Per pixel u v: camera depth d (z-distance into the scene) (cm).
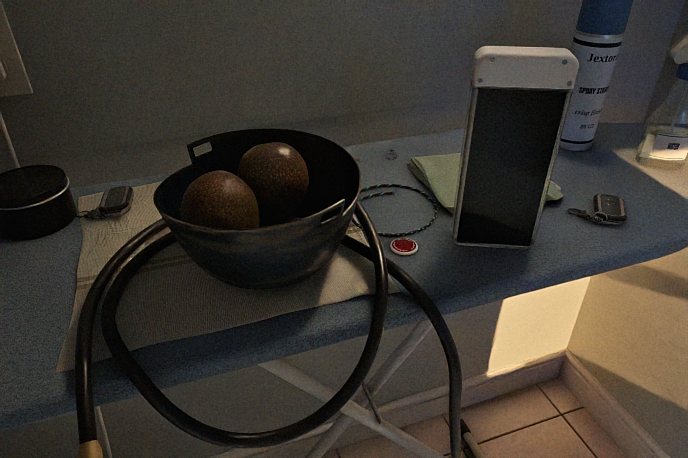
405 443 89.8
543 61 45.3
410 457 130.5
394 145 79.9
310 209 58.2
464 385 137.5
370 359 45.9
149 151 76.6
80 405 39.5
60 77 67.4
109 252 56.6
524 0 84.1
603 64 70.6
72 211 61.6
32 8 62.4
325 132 84.7
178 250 56.8
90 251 56.7
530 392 147.1
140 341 45.4
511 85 46.8
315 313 48.4
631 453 128.7
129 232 59.9
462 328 125.8
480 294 51.3
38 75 66.4
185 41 70.2
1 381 41.9
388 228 60.4
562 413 141.4
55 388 41.3
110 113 71.9
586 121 75.3
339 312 48.5
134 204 65.2
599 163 74.3
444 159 72.4
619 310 125.3
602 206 61.9
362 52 79.5
